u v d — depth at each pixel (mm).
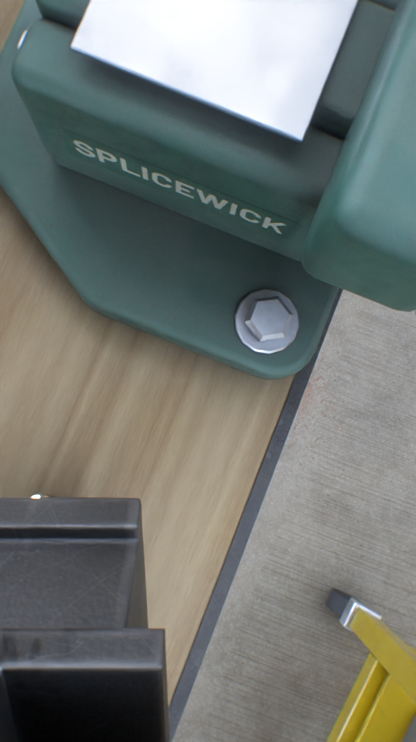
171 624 175
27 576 66
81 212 170
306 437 923
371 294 124
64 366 180
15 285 181
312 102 124
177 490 178
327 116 127
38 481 176
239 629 893
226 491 179
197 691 882
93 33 123
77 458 178
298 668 892
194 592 176
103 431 179
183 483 178
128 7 124
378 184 98
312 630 898
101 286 168
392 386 937
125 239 170
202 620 175
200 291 170
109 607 62
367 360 939
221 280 170
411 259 101
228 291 170
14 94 172
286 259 172
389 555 914
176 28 124
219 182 138
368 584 908
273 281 171
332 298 172
